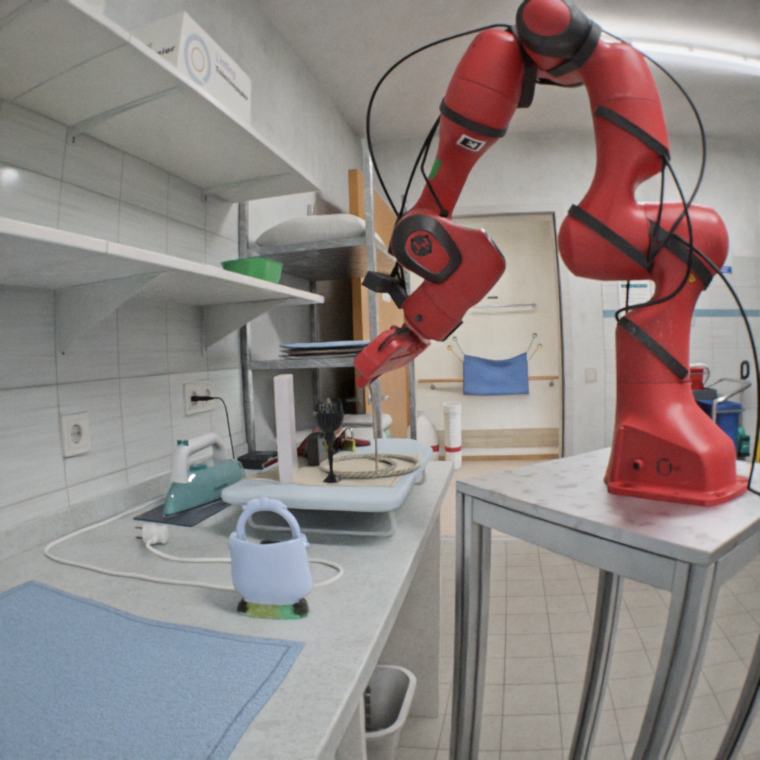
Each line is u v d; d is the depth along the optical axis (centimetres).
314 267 198.1
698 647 42.3
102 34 59.5
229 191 149.3
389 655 159.7
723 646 164.1
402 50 218.3
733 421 251.1
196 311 143.1
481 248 79.0
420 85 255.8
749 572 223.1
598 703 94.7
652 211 62.2
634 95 58.7
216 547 86.8
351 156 310.5
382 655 160.3
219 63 101.2
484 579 76.9
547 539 61.3
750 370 289.3
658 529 48.9
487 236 79.4
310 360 165.5
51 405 88.8
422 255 78.8
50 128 83.2
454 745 79.4
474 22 191.5
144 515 102.5
